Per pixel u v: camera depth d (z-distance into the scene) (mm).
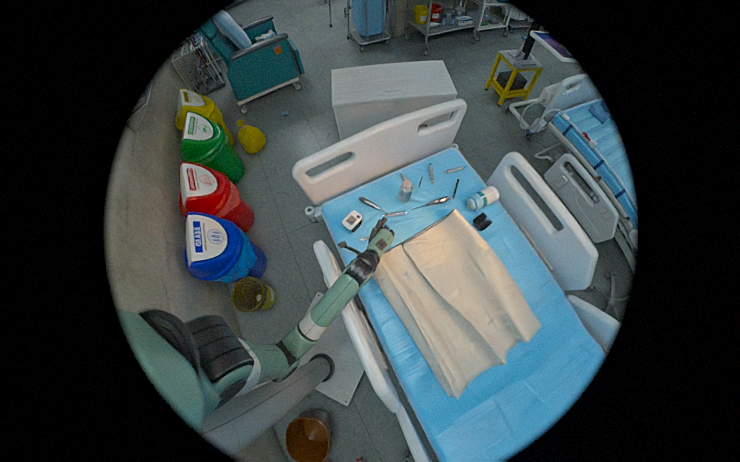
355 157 1089
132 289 907
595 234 1532
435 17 2622
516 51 2036
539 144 2163
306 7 3570
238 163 2069
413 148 1233
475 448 735
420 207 1167
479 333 867
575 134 1466
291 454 1150
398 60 2748
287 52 2173
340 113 1920
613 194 1355
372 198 1200
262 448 1180
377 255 761
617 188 1307
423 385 877
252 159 2259
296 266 1826
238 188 2137
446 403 845
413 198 1188
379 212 1167
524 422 747
